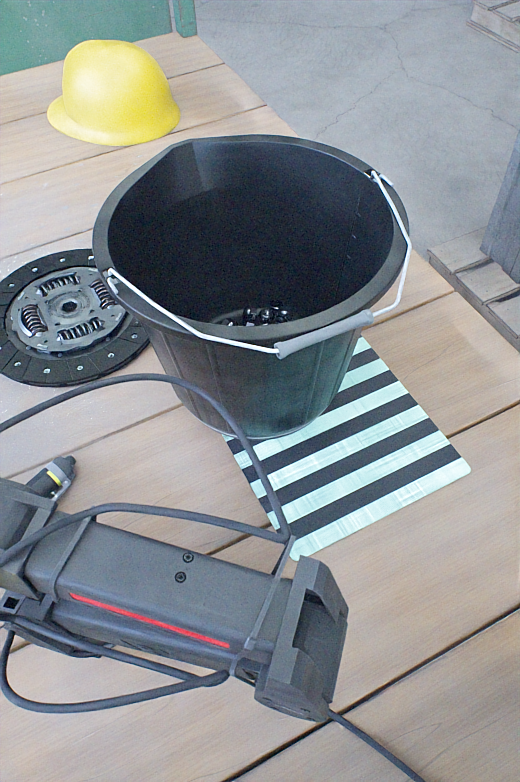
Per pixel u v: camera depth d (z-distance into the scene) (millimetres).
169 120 1239
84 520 445
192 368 653
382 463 772
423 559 699
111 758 591
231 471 775
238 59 3212
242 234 825
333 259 797
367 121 2821
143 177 703
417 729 598
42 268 986
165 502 752
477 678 624
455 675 626
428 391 839
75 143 1231
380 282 586
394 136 2741
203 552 712
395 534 718
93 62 1157
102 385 526
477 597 672
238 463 778
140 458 790
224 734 601
